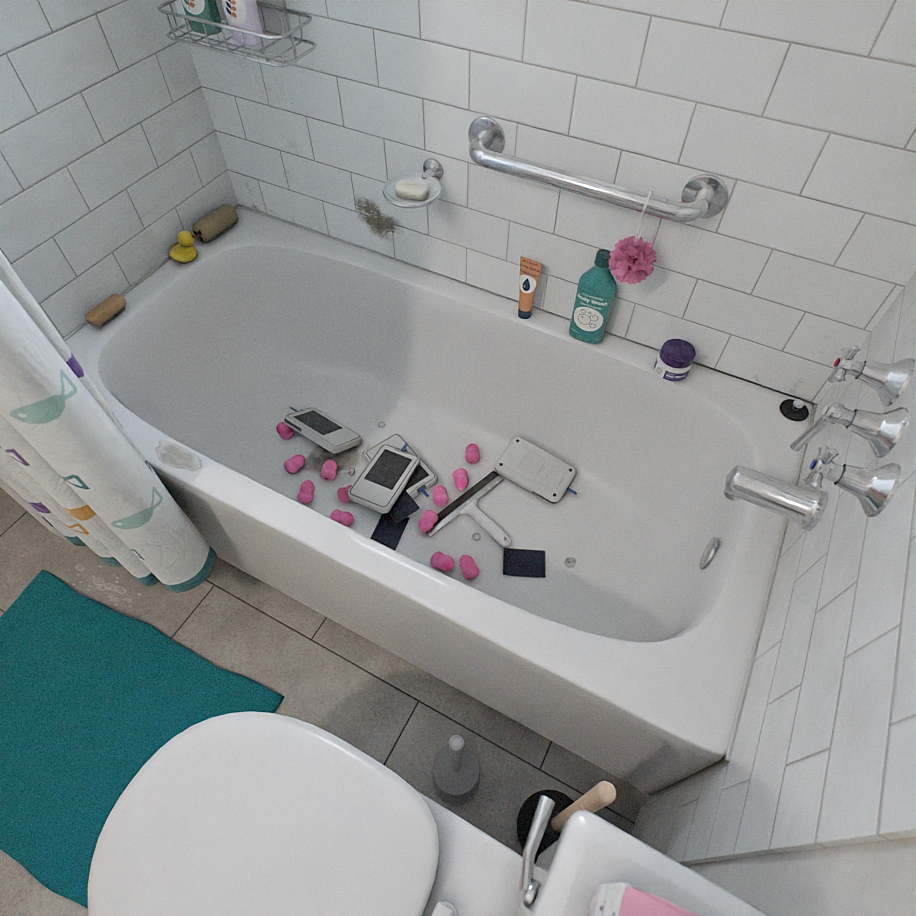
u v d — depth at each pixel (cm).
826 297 108.0
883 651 57.7
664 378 128.0
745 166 98.8
